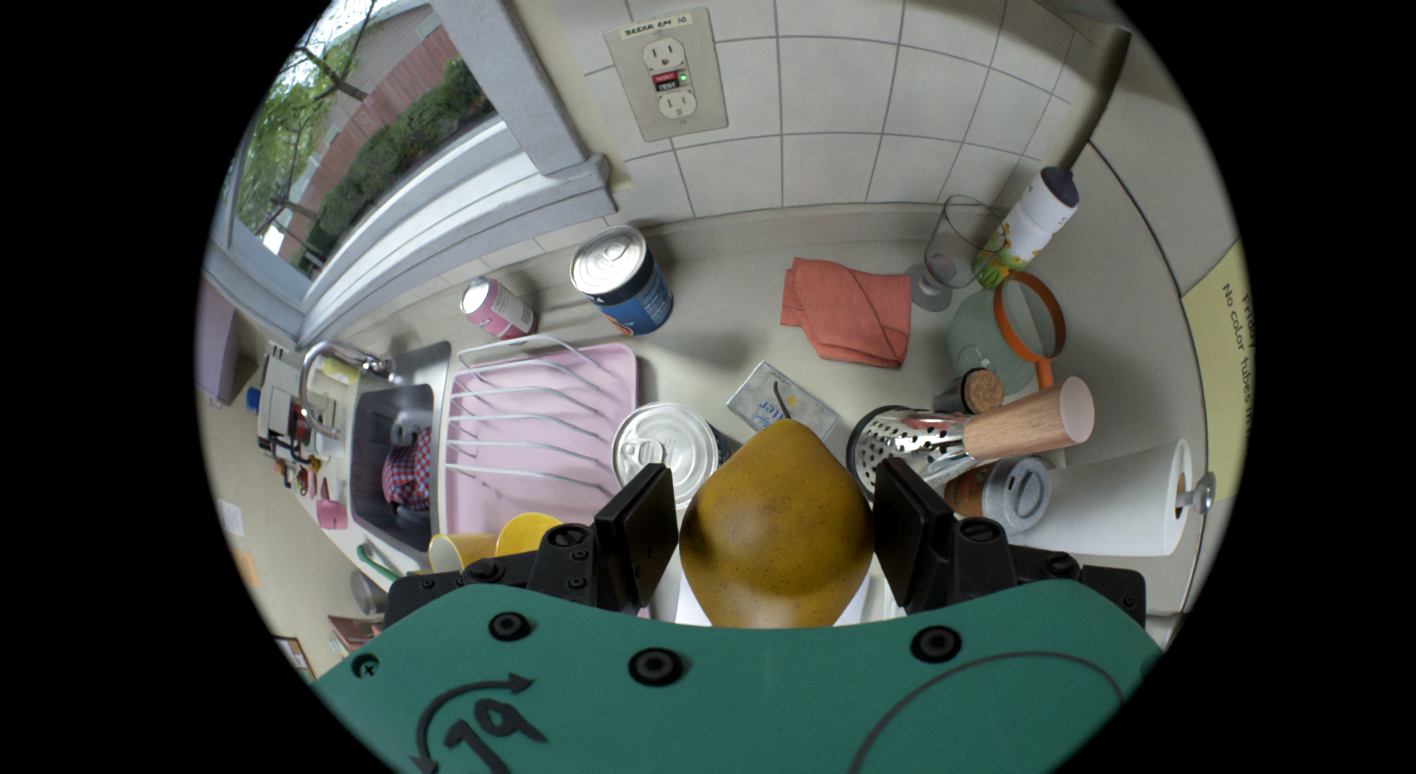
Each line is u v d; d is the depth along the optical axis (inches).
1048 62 4.30
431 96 78.88
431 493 14.81
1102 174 6.09
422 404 22.66
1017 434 4.56
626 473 9.84
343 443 17.64
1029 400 4.41
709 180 13.09
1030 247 10.43
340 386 19.16
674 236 15.54
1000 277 13.19
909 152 11.21
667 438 10.08
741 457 4.10
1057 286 11.82
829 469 3.63
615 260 12.73
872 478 11.32
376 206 103.03
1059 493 7.85
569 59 6.92
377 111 73.23
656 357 15.81
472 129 99.42
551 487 14.14
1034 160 9.62
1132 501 3.68
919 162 11.66
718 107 9.58
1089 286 9.26
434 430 16.27
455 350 18.20
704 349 15.61
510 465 14.77
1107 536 4.39
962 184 12.48
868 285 15.22
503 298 14.29
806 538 2.90
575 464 14.39
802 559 2.80
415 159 113.93
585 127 9.76
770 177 13.08
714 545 3.14
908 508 2.59
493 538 12.76
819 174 12.89
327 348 11.76
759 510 3.17
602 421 14.93
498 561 2.06
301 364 21.79
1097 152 5.84
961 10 4.27
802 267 15.95
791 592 2.69
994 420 5.44
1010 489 7.40
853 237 16.19
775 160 12.17
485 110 100.93
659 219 15.13
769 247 16.90
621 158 11.52
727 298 16.36
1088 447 9.65
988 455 5.74
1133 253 5.67
